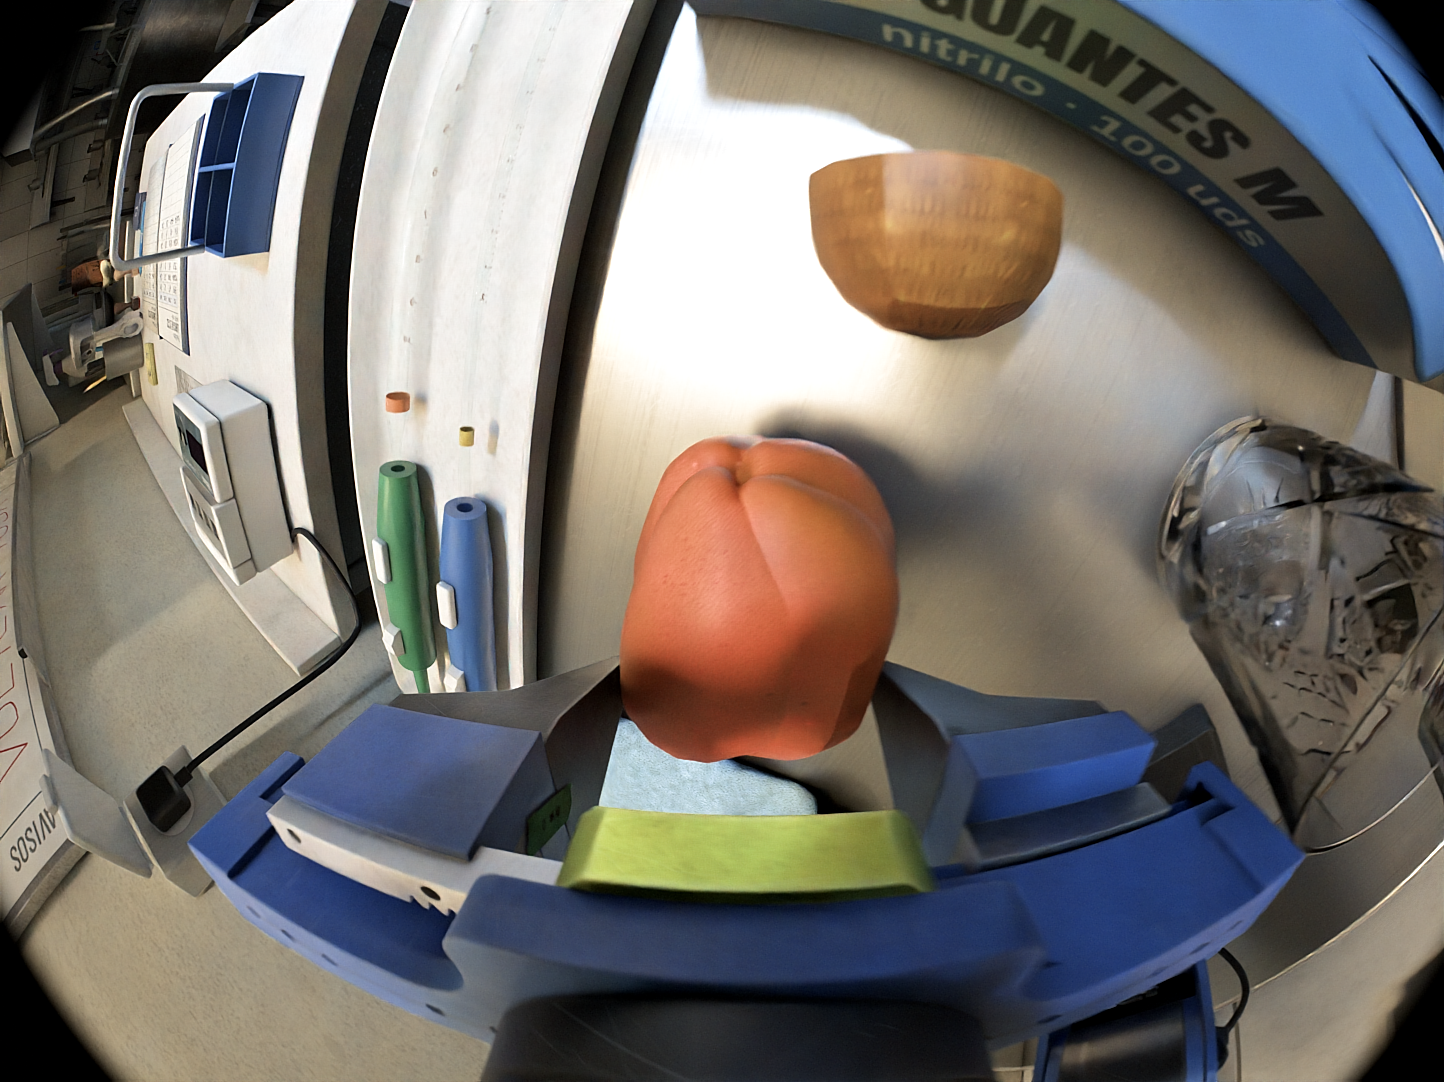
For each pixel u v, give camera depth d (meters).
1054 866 0.050
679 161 0.116
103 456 0.358
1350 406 0.070
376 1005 0.155
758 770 0.211
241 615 0.344
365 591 0.450
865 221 0.071
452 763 0.061
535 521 0.174
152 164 0.224
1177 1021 0.057
